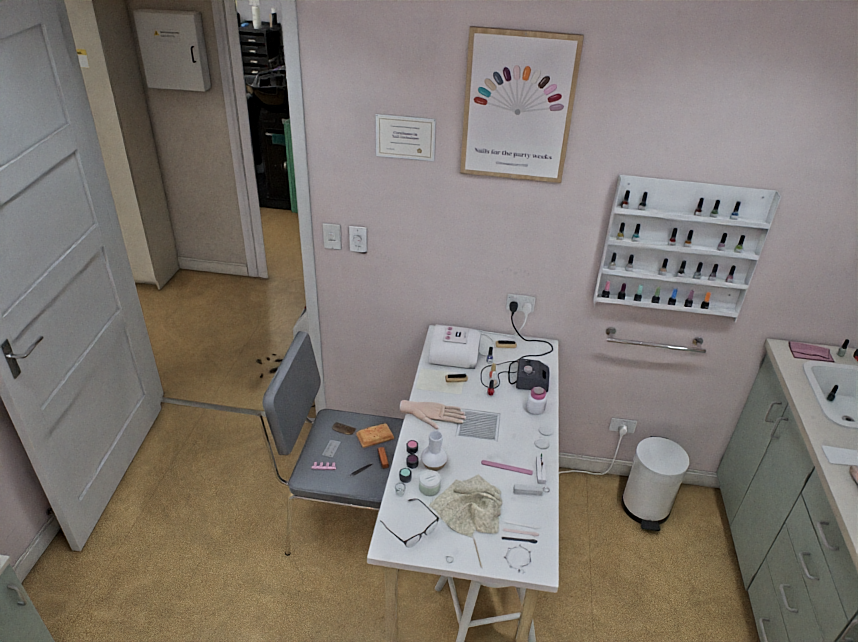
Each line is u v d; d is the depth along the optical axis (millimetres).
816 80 2123
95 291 2799
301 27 2279
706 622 2627
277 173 5481
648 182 2402
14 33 2145
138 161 4001
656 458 2859
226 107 3935
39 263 2400
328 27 2265
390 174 2544
